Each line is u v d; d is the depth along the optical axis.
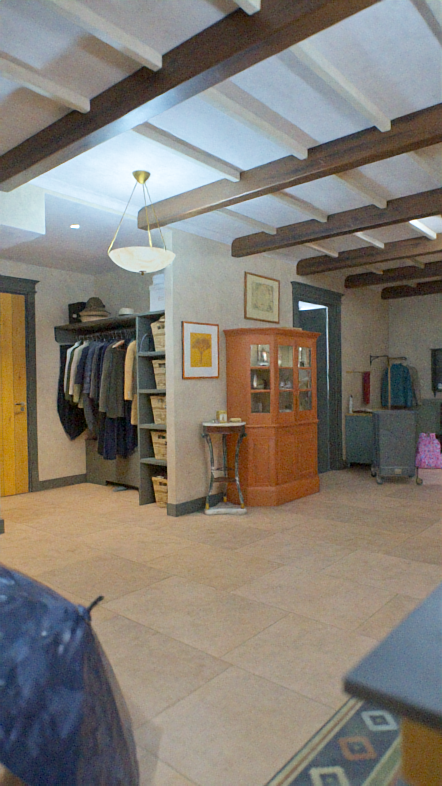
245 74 2.553
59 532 4.383
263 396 5.883
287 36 2.008
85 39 2.269
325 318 7.290
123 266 3.716
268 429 5.226
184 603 2.925
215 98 2.682
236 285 5.566
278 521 4.642
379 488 6.008
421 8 2.102
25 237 3.900
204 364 5.153
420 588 3.080
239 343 5.272
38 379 6.151
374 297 8.272
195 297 5.074
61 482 6.367
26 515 4.976
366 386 7.817
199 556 3.726
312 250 6.010
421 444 7.325
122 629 2.619
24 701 1.260
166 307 4.889
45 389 6.222
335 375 7.268
